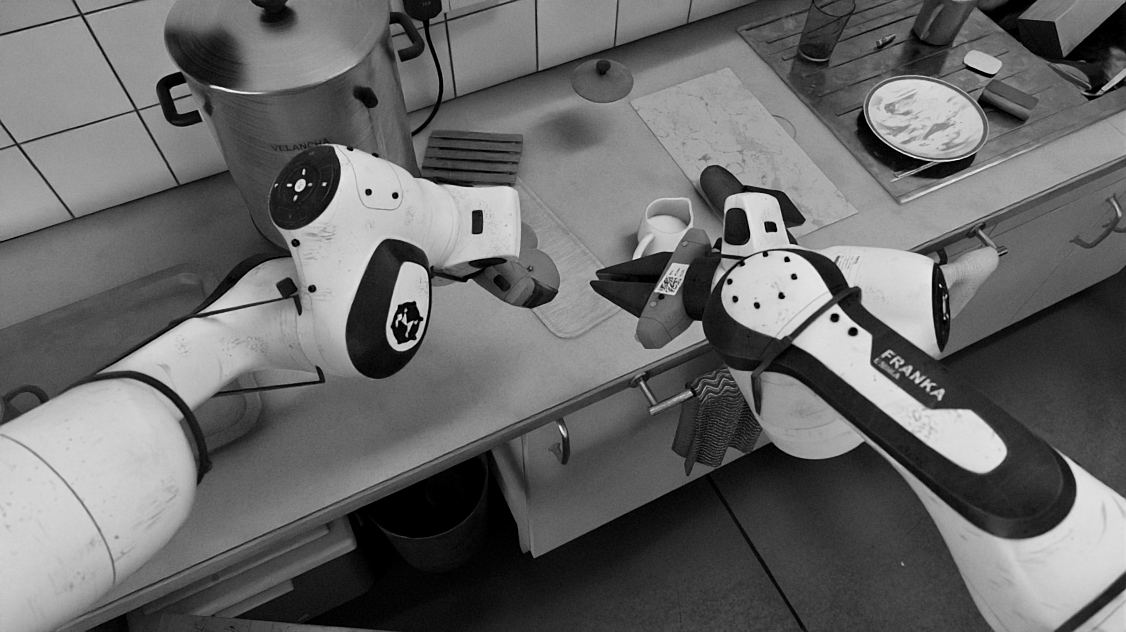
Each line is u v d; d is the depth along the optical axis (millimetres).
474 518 1623
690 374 1277
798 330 507
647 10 1396
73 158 1118
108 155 1138
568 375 1068
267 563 1472
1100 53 1679
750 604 1786
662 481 1676
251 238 1183
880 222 1222
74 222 1193
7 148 1066
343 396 1045
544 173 1264
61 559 404
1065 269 1844
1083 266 1899
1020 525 413
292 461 995
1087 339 2182
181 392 589
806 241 1199
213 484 977
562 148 1294
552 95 1361
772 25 1468
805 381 502
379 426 1023
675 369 1232
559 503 1476
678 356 1091
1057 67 1513
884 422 461
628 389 1208
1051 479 415
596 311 1120
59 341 1078
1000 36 1461
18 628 394
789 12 1483
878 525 1890
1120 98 1376
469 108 1341
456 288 1141
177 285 1125
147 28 1026
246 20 843
